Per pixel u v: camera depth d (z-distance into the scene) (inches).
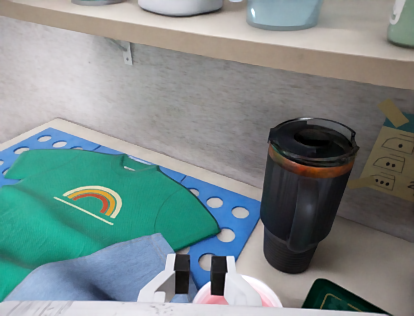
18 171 26.96
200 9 12.29
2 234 21.38
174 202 23.68
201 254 20.02
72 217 22.51
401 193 20.23
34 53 32.67
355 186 21.58
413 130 17.97
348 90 18.71
